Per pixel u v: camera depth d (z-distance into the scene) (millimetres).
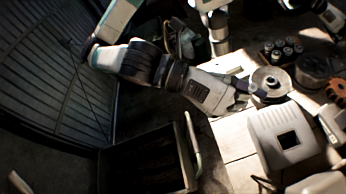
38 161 656
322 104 333
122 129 1632
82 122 1243
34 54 808
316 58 321
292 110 289
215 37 645
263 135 288
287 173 296
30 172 568
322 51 405
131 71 205
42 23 860
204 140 1244
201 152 1202
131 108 1746
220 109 235
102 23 333
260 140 286
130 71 205
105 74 1878
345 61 354
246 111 407
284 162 248
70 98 1175
